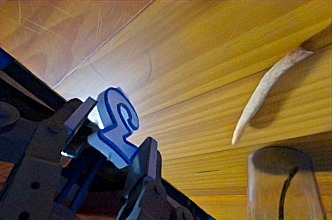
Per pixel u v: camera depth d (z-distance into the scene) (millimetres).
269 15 134
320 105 172
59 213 64
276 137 214
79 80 236
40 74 248
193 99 207
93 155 2237
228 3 136
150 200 91
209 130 236
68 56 213
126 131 135
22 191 55
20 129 80
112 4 158
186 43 165
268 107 188
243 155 252
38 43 211
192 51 169
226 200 361
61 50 209
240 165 270
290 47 145
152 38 170
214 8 140
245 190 315
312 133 196
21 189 55
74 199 1914
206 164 292
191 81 191
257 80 171
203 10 143
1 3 187
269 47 149
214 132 236
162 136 271
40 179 61
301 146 213
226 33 150
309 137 201
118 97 149
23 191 55
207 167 297
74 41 196
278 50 149
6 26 206
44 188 60
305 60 149
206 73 180
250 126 213
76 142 410
